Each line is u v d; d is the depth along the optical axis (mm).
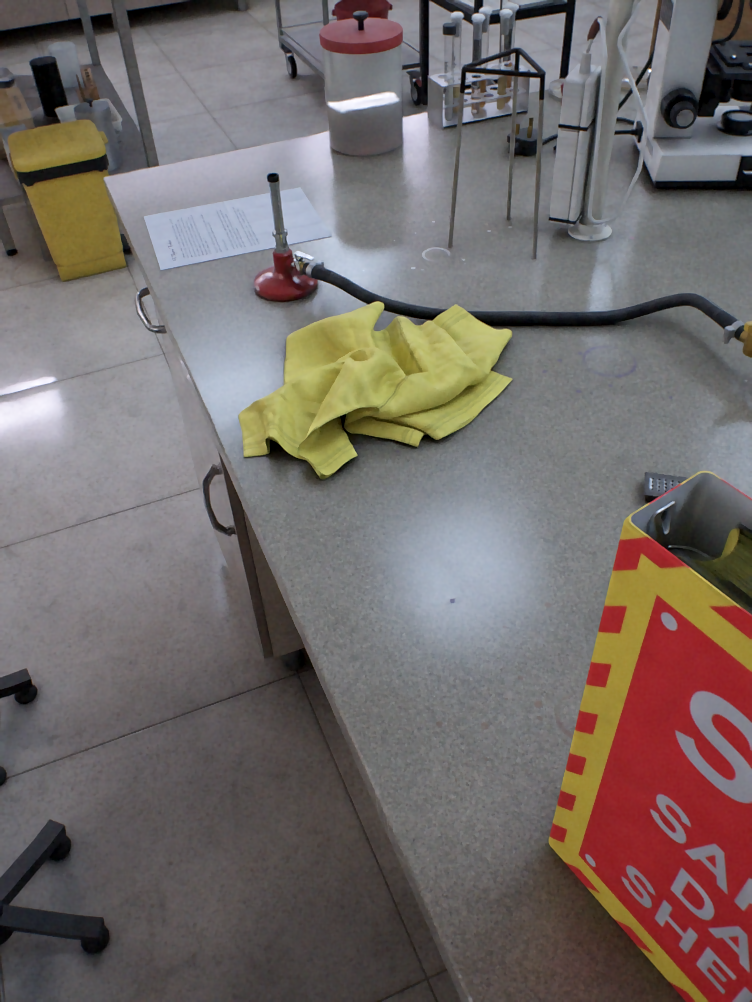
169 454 2173
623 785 452
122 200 1297
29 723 1628
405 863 573
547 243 1155
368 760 622
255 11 4972
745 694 339
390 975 1293
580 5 4834
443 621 709
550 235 1171
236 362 983
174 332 1032
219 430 897
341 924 1348
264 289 1074
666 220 1191
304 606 726
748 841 380
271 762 1554
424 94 3517
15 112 3058
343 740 1581
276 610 1509
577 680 664
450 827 584
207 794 1514
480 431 880
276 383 952
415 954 1313
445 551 765
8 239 2915
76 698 1665
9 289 2791
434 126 1458
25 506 2056
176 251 1174
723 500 377
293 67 4059
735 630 328
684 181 1245
